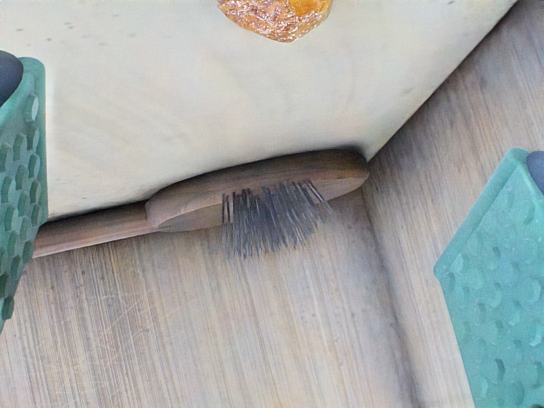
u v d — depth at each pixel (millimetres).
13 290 66
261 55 161
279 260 347
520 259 67
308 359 335
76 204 259
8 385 309
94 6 119
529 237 65
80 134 183
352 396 333
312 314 342
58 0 113
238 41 150
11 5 110
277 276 345
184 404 320
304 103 206
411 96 226
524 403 61
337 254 353
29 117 59
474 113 219
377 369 339
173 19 132
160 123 192
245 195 252
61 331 321
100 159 211
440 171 257
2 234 56
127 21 128
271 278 344
